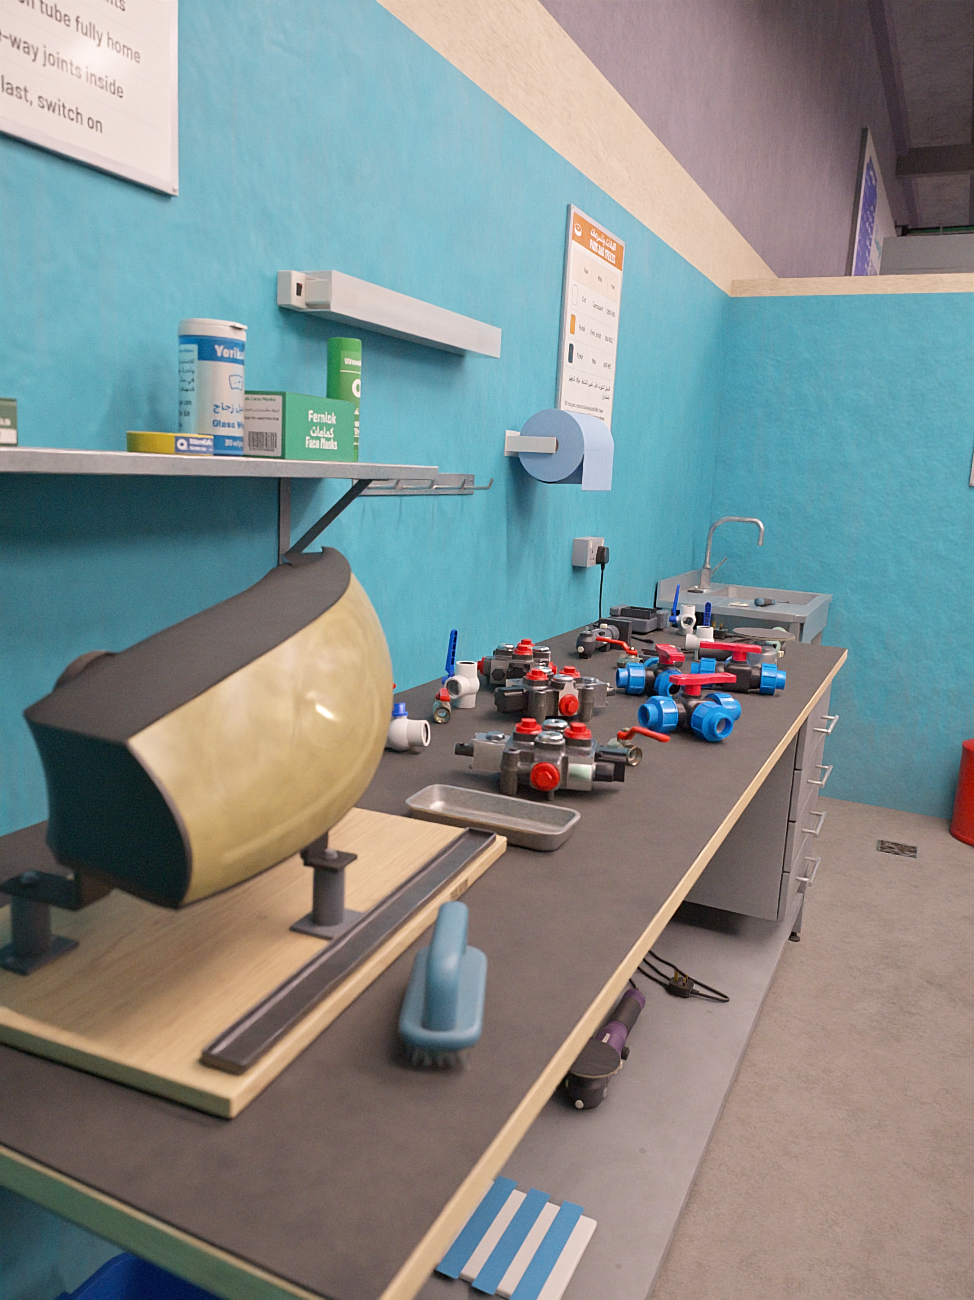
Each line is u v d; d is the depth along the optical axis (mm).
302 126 1543
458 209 2020
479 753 1475
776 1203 1905
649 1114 1897
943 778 4162
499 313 2251
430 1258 618
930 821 4134
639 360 3221
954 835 3949
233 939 920
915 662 4144
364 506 1841
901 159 9880
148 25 1232
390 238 1807
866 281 4017
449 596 2203
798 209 5422
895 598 4141
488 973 927
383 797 1392
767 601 3691
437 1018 764
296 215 1557
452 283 2036
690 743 1759
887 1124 2158
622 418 3139
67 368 1202
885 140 8792
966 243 5635
